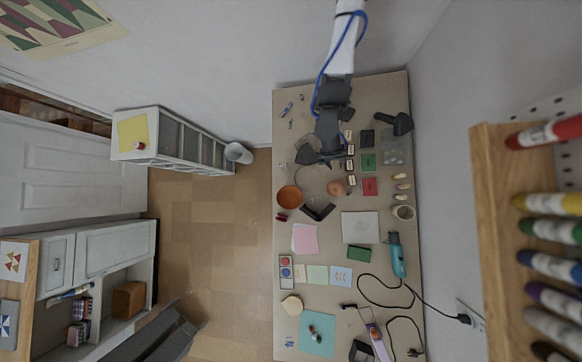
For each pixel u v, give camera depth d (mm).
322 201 618
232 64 601
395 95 590
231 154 1518
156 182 1888
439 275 473
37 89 713
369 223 573
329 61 284
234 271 1625
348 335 570
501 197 226
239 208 1657
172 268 1771
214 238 1692
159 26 463
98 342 1302
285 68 623
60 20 441
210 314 1647
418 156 556
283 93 678
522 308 214
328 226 608
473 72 357
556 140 184
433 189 489
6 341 930
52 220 1204
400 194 566
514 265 218
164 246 1809
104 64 595
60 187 1253
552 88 239
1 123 1033
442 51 441
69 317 1342
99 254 1281
